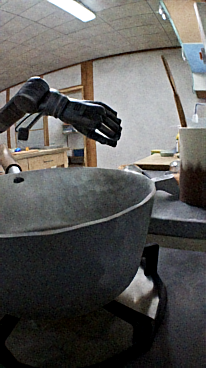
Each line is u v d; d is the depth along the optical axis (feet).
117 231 0.346
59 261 0.299
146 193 0.587
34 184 0.849
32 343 0.406
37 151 6.783
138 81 10.946
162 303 0.540
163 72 10.178
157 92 10.620
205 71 7.205
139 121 11.469
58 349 0.397
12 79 13.704
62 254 0.298
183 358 0.339
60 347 0.406
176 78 9.944
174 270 0.761
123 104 11.669
